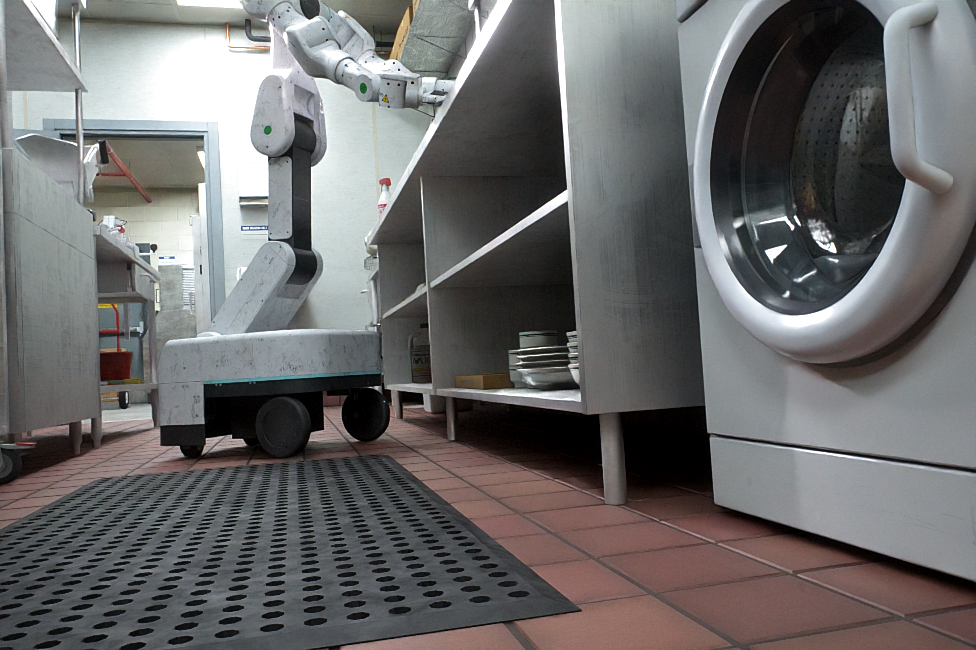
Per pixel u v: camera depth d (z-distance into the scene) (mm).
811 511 926
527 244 1752
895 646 611
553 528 1119
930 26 671
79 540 1192
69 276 2709
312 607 777
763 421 1009
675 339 1278
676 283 1285
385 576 875
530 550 996
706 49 1102
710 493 1321
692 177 1096
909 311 731
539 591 785
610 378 1246
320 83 6053
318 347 2356
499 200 2664
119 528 1274
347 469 1877
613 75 1282
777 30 901
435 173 2581
